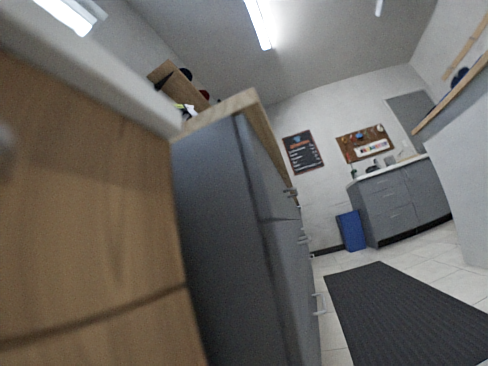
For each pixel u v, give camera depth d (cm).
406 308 45.3
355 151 208.5
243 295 18.2
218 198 22.3
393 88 197.6
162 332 9.9
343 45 171.0
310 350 19.3
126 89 11.8
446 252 66.2
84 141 9.2
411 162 137.6
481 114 28.1
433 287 46.6
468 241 43.9
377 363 28.3
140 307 9.4
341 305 71.9
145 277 10.9
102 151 10.5
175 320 11.5
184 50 156.2
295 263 27.6
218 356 17.2
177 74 107.4
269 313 16.5
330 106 238.3
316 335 33.5
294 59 194.0
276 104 278.2
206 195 23.2
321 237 208.1
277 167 52.6
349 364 33.2
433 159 63.7
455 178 50.2
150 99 14.7
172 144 28.5
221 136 24.4
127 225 11.1
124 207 11.3
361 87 221.4
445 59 116.2
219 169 23.3
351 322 54.6
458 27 71.9
